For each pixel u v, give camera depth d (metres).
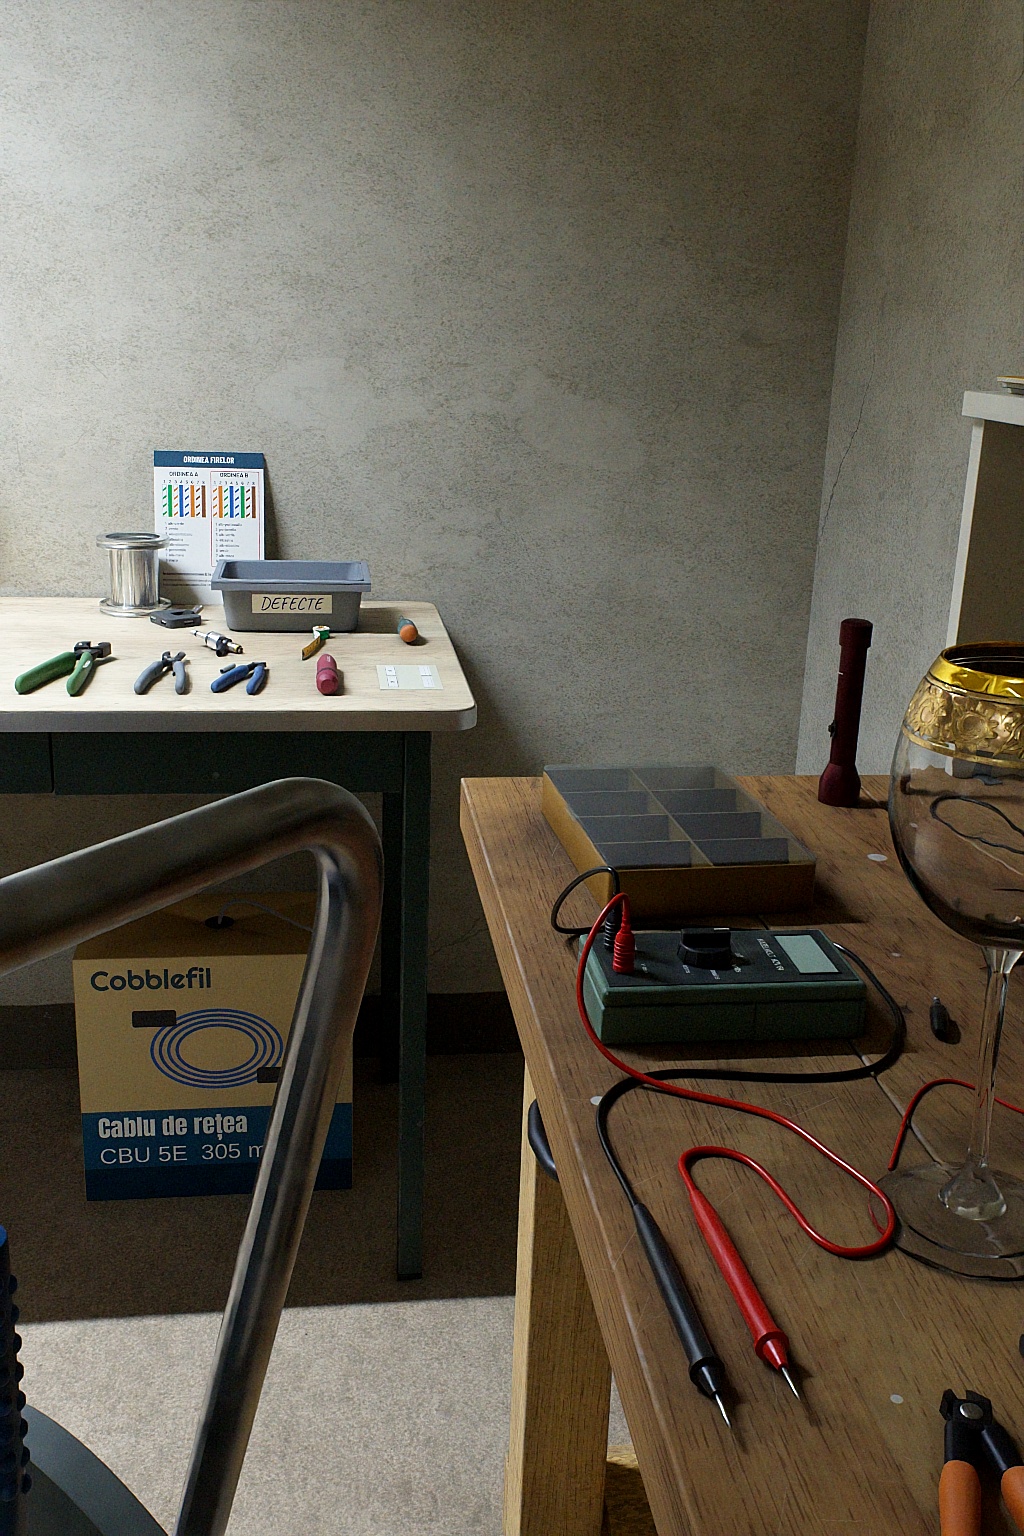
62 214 1.910
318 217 1.952
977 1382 0.501
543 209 1.987
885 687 1.920
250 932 1.929
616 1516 1.207
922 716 0.521
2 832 2.144
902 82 1.857
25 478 2.001
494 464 2.080
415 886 1.649
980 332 1.642
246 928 1.941
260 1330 0.544
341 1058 0.495
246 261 1.956
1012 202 1.567
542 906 0.887
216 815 0.388
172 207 1.925
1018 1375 0.505
